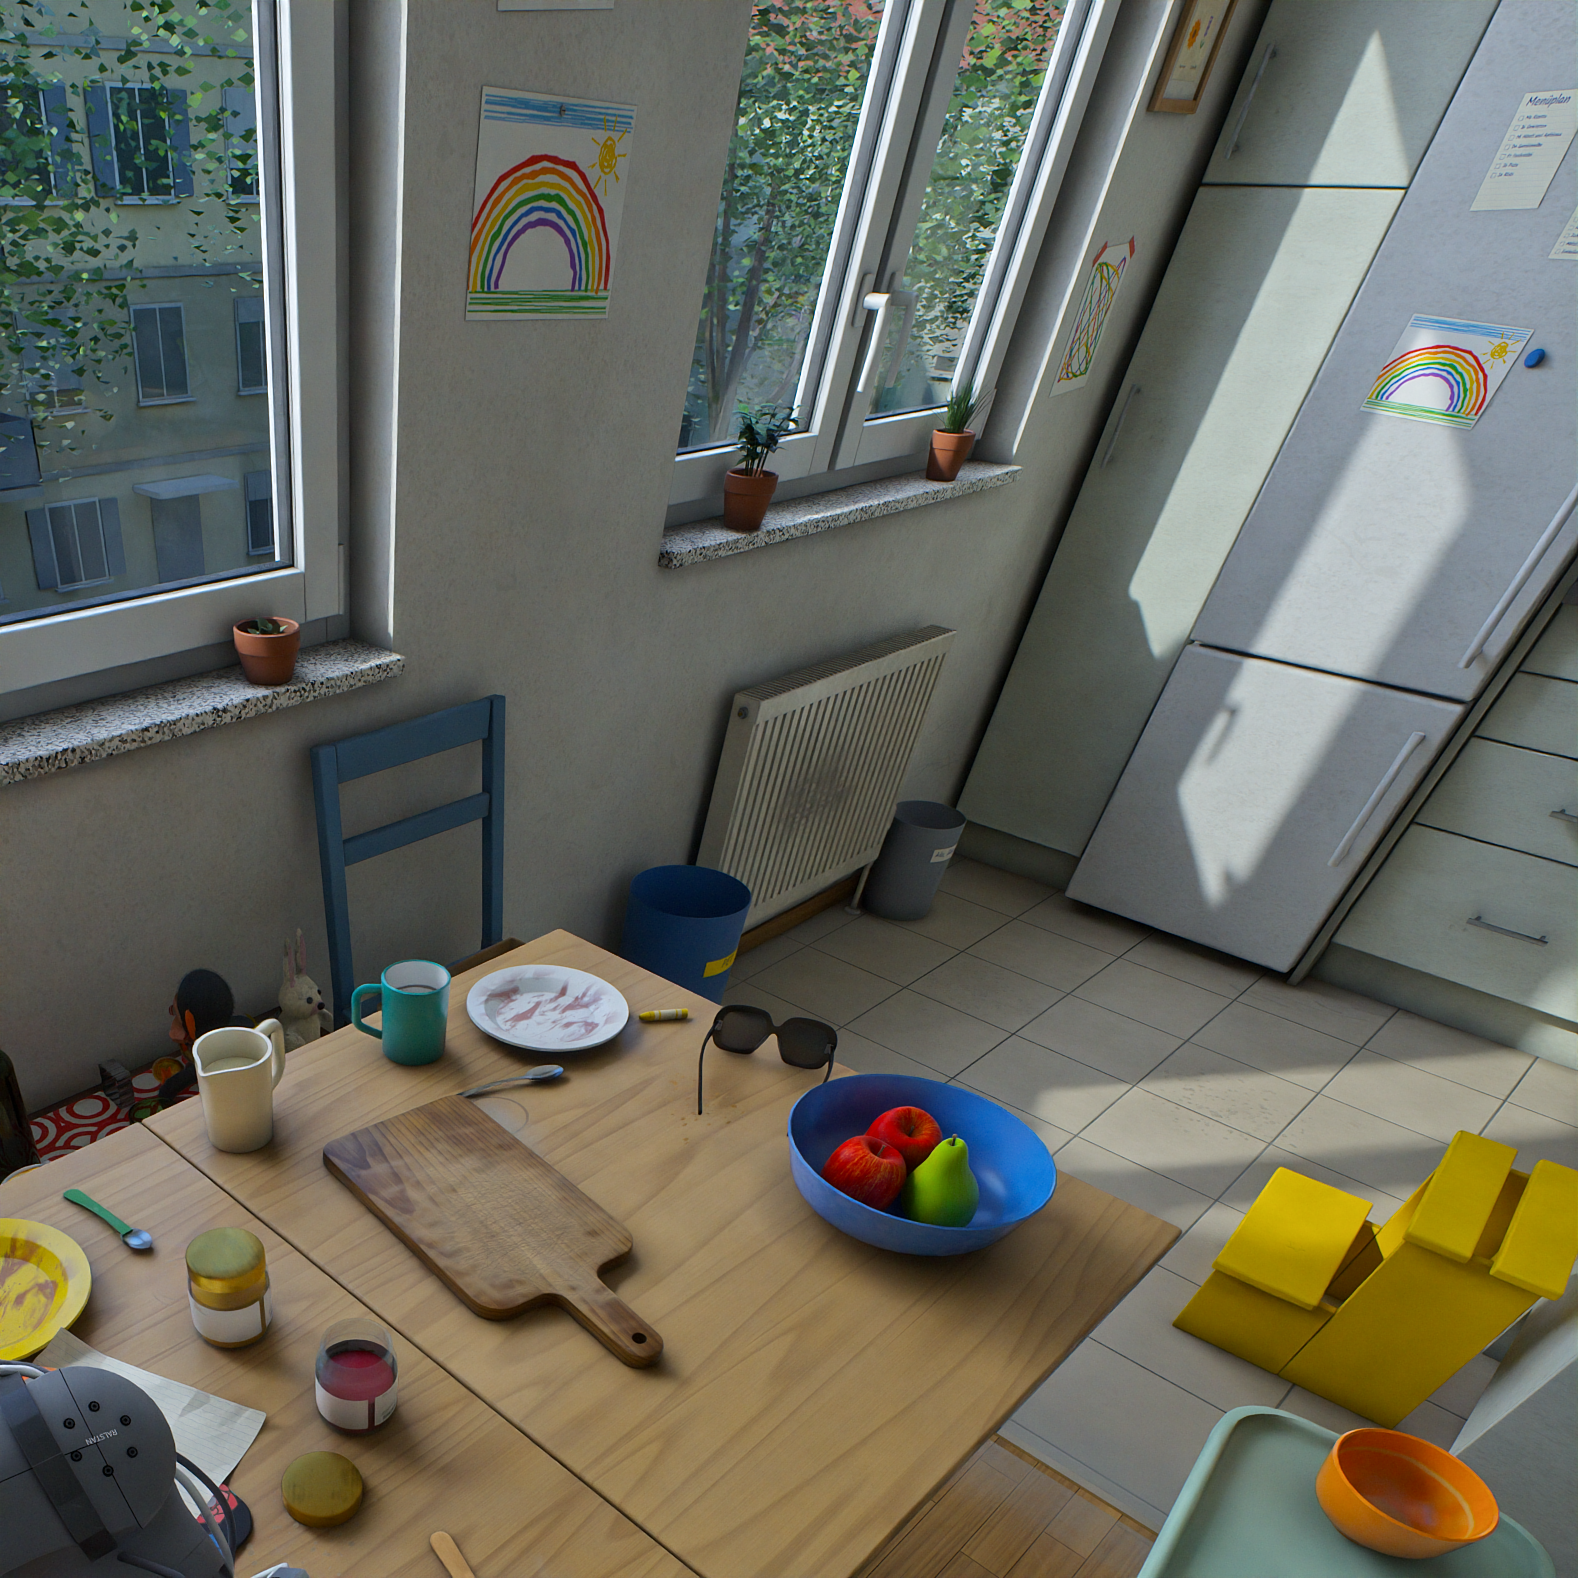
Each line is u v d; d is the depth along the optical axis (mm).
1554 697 2367
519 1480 894
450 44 1297
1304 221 2307
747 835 2526
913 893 3094
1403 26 2105
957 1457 915
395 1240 1090
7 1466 552
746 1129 1222
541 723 2024
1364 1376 1882
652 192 1576
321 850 1783
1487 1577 871
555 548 1819
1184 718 2787
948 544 2582
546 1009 1381
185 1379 963
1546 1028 2670
